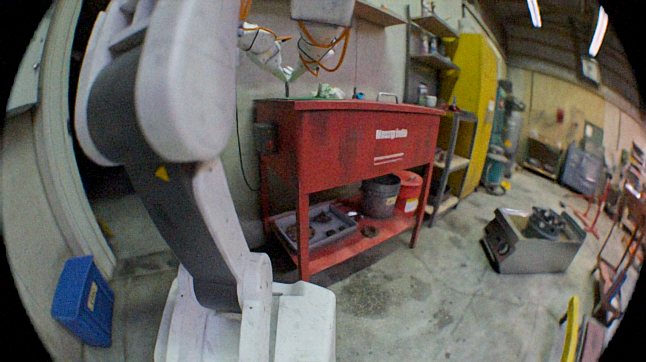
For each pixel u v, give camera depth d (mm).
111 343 333
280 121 639
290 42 862
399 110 701
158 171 194
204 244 273
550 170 2412
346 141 642
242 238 385
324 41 357
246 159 988
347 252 934
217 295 344
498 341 511
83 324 212
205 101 172
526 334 460
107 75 103
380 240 1015
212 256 292
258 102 836
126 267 816
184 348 249
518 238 807
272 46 544
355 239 1024
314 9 226
